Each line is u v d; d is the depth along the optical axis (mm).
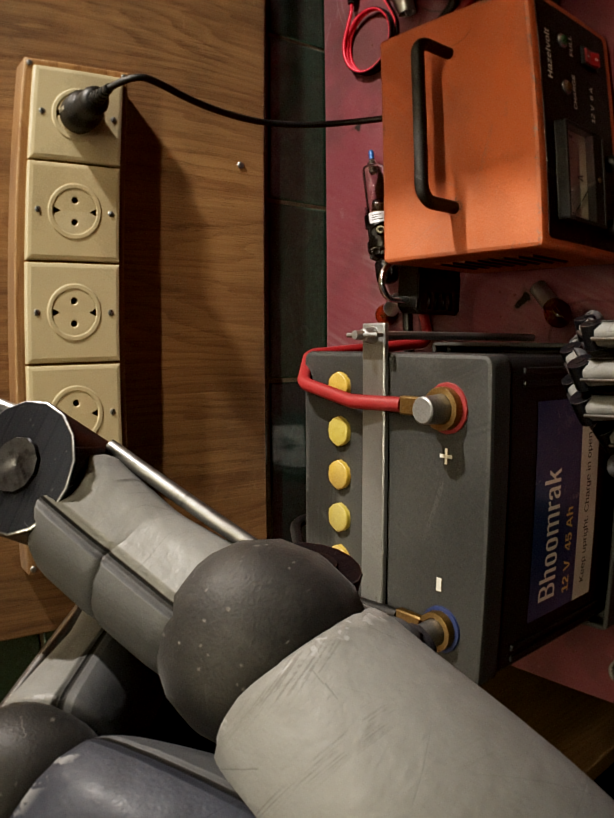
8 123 535
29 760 55
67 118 518
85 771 53
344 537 498
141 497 75
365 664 56
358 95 724
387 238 532
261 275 711
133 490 75
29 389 535
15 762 55
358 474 482
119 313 588
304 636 60
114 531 71
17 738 57
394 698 53
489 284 605
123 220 583
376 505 461
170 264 645
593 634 533
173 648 61
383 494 456
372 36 698
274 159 735
